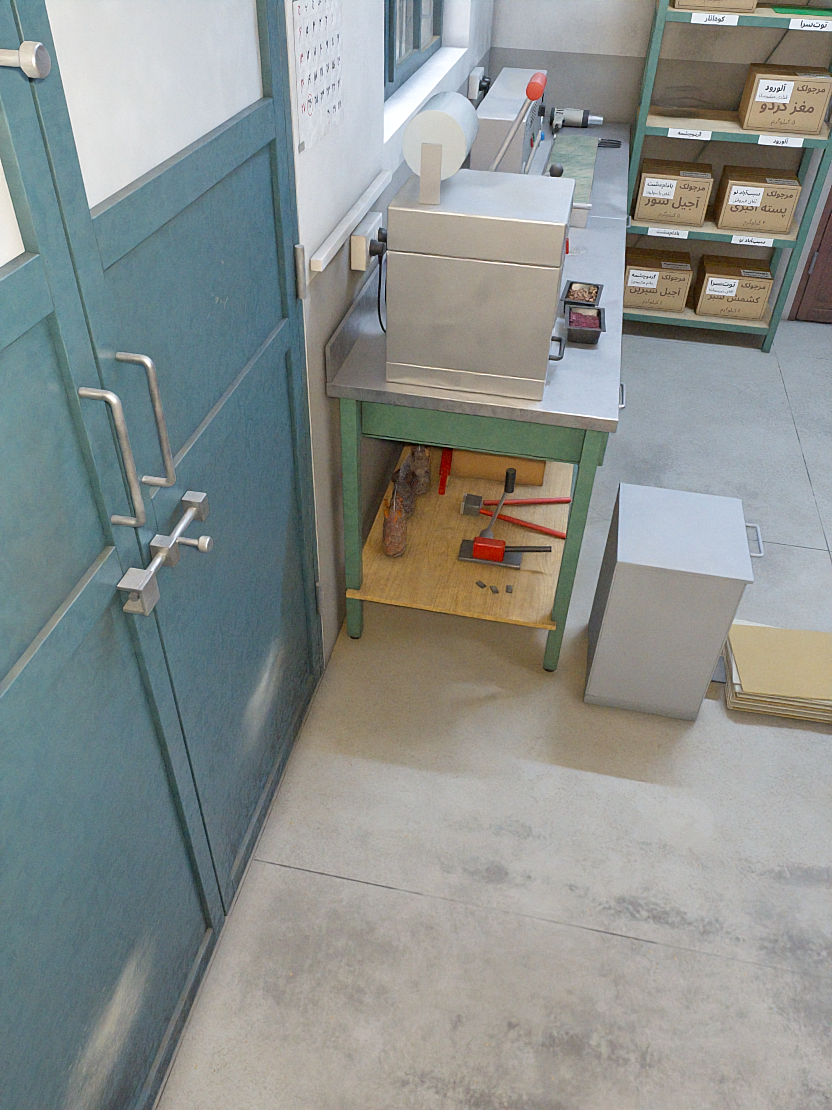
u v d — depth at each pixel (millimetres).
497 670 2410
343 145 1808
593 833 2019
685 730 2264
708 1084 1615
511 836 2007
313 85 1562
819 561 2824
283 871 1923
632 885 1920
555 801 2084
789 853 1993
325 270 1816
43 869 1061
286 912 1850
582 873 1939
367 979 1745
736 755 2206
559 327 2196
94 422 997
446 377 1911
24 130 799
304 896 1879
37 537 939
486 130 2669
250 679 1776
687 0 3273
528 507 2673
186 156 1125
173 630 1315
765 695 2258
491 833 2011
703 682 2190
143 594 1111
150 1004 1493
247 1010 1693
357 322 2085
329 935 1813
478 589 2371
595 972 1769
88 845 1170
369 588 2362
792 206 3649
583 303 2209
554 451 2028
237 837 1855
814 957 1807
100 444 1018
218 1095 1578
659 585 2021
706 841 2011
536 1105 1580
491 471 2761
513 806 2070
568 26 3688
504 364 1862
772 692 2251
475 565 2450
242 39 1280
